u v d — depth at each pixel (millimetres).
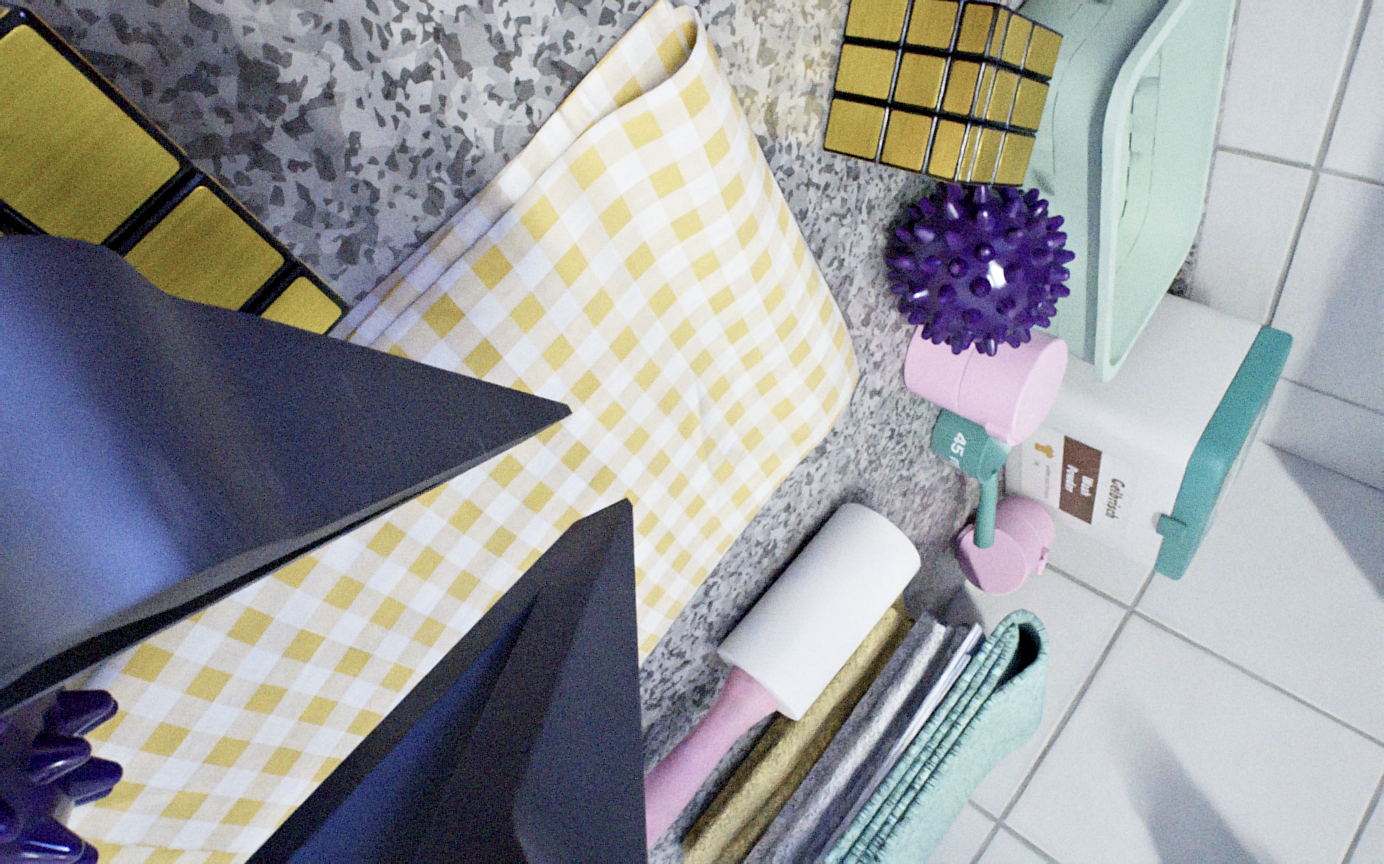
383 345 180
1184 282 518
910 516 489
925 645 440
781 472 328
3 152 80
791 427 316
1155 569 544
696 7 211
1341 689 509
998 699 411
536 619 85
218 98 138
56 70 80
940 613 633
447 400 76
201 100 136
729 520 322
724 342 272
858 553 368
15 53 77
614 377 243
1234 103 411
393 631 219
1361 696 502
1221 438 425
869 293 342
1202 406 441
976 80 230
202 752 186
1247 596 565
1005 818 546
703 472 299
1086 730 558
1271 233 461
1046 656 415
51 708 115
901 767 403
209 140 140
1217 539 596
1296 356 525
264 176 150
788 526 376
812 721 446
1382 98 354
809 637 350
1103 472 498
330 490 55
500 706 71
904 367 395
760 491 325
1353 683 508
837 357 318
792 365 300
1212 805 502
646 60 201
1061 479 541
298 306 113
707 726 346
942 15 232
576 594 85
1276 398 572
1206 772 514
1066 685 581
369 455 61
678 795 331
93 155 86
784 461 324
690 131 205
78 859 117
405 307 182
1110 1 308
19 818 98
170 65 130
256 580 75
